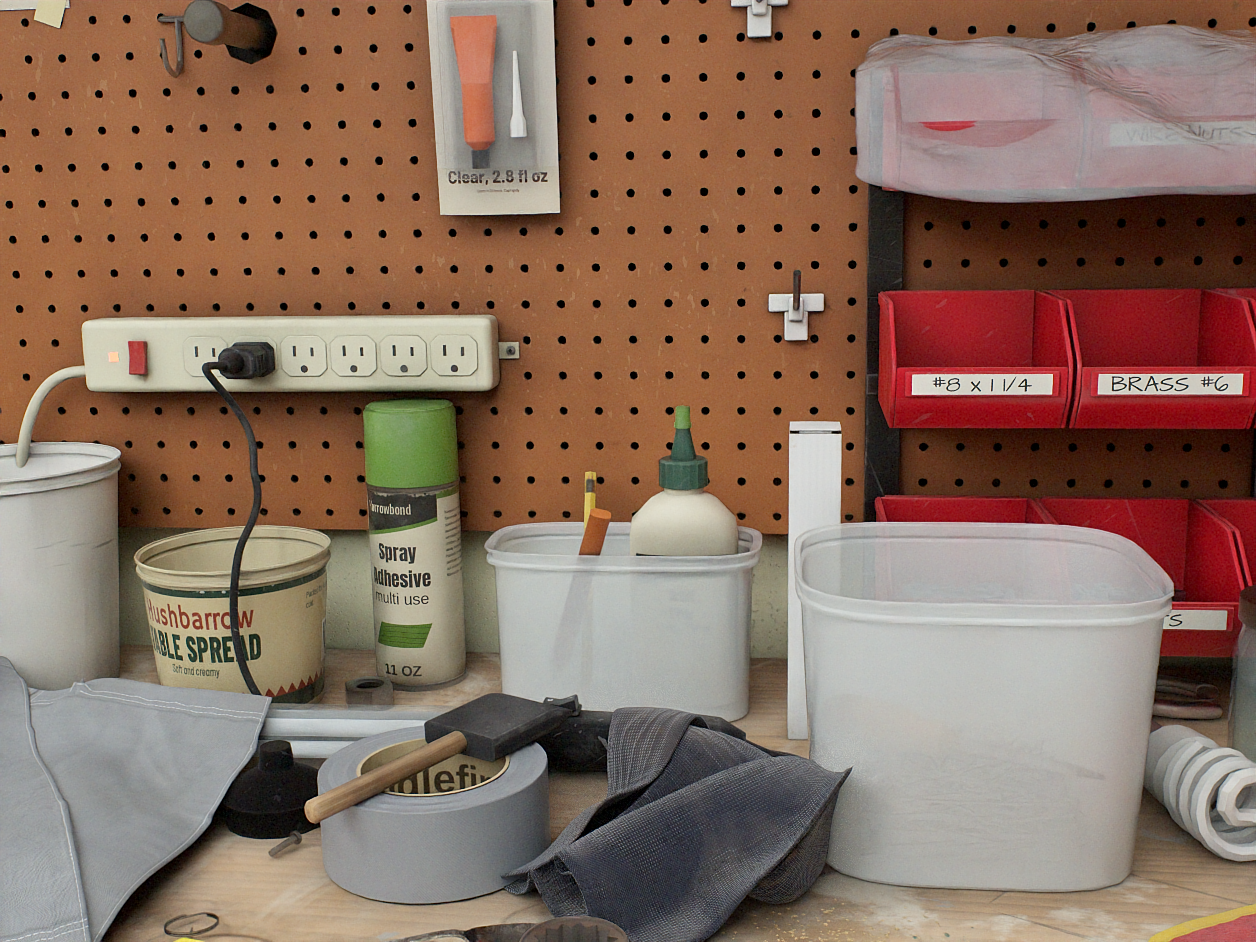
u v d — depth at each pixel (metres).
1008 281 0.963
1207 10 0.916
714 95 0.962
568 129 0.978
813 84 0.953
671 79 0.963
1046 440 0.981
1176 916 0.672
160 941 0.666
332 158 1.001
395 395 1.029
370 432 0.973
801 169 0.965
